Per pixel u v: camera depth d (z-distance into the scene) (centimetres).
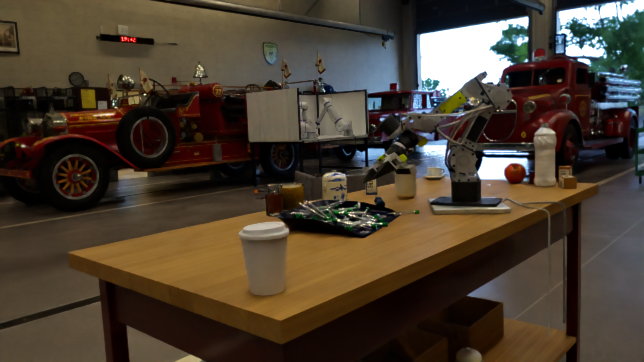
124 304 130.9
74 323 321.5
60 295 378.0
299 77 1637.5
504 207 162.1
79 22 1130.8
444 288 134.1
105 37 1161.7
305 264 113.7
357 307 96.9
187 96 967.2
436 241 129.0
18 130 999.5
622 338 265.7
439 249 121.2
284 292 95.7
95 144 812.1
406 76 2061.0
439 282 132.0
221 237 145.0
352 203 171.1
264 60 1527.3
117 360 136.9
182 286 102.1
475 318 229.3
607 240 462.9
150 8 1253.2
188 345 112.9
